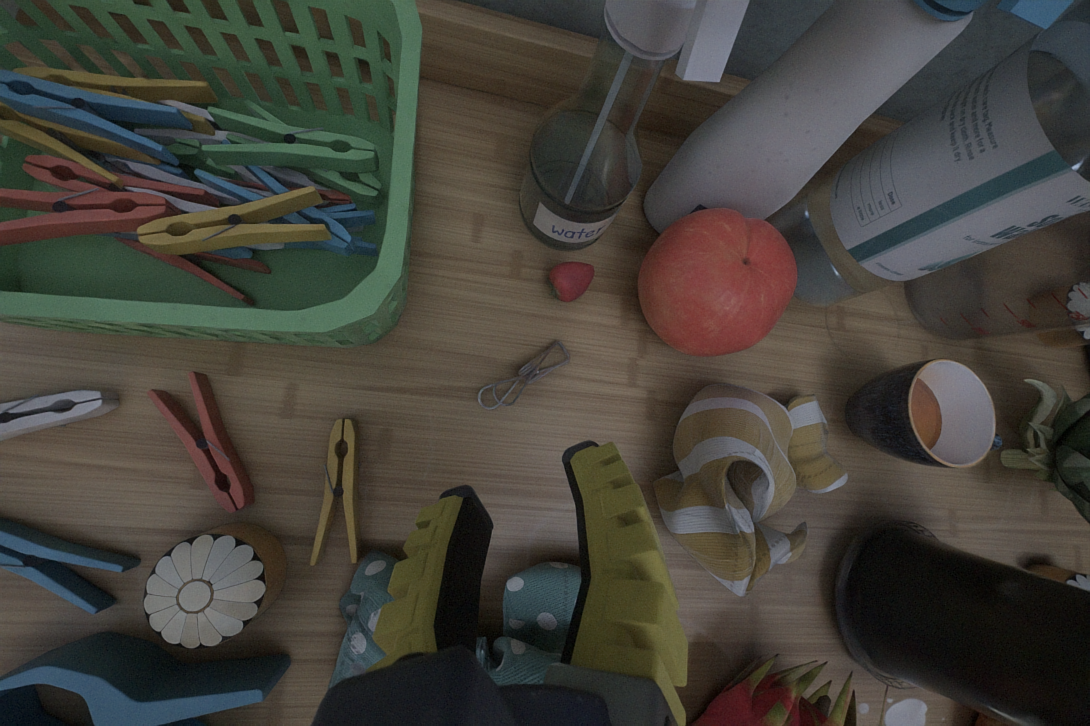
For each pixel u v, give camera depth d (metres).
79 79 0.188
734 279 0.201
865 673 0.265
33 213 0.209
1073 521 0.315
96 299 0.131
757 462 0.187
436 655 0.053
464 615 0.113
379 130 0.240
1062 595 0.191
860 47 0.148
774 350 0.286
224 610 0.182
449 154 0.261
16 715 0.177
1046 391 0.262
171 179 0.201
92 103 0.179
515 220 0.263
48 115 0.178
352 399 0.230
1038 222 0.180
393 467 0.229
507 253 0.259
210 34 0.191
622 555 0.096
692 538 0.211
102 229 0.178
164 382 0.214
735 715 0.207
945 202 0.190
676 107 0.268
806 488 0.258
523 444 0.244
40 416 0.192
